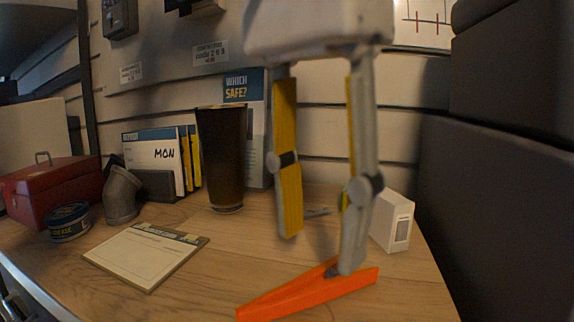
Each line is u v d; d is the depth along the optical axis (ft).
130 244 1.050
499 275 0.514
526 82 0.424
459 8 0.775
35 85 2.846
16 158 1.699
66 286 0.784
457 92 0.910
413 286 0.731
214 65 1.758
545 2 0.274
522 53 0.420
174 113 2.119
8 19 1.461
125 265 0.901
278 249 1.005
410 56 1.332
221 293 0.779
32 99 1.857
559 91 0.299
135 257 0.953
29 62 2.786
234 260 0.947
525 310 0.375
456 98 0.925
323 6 0.355
